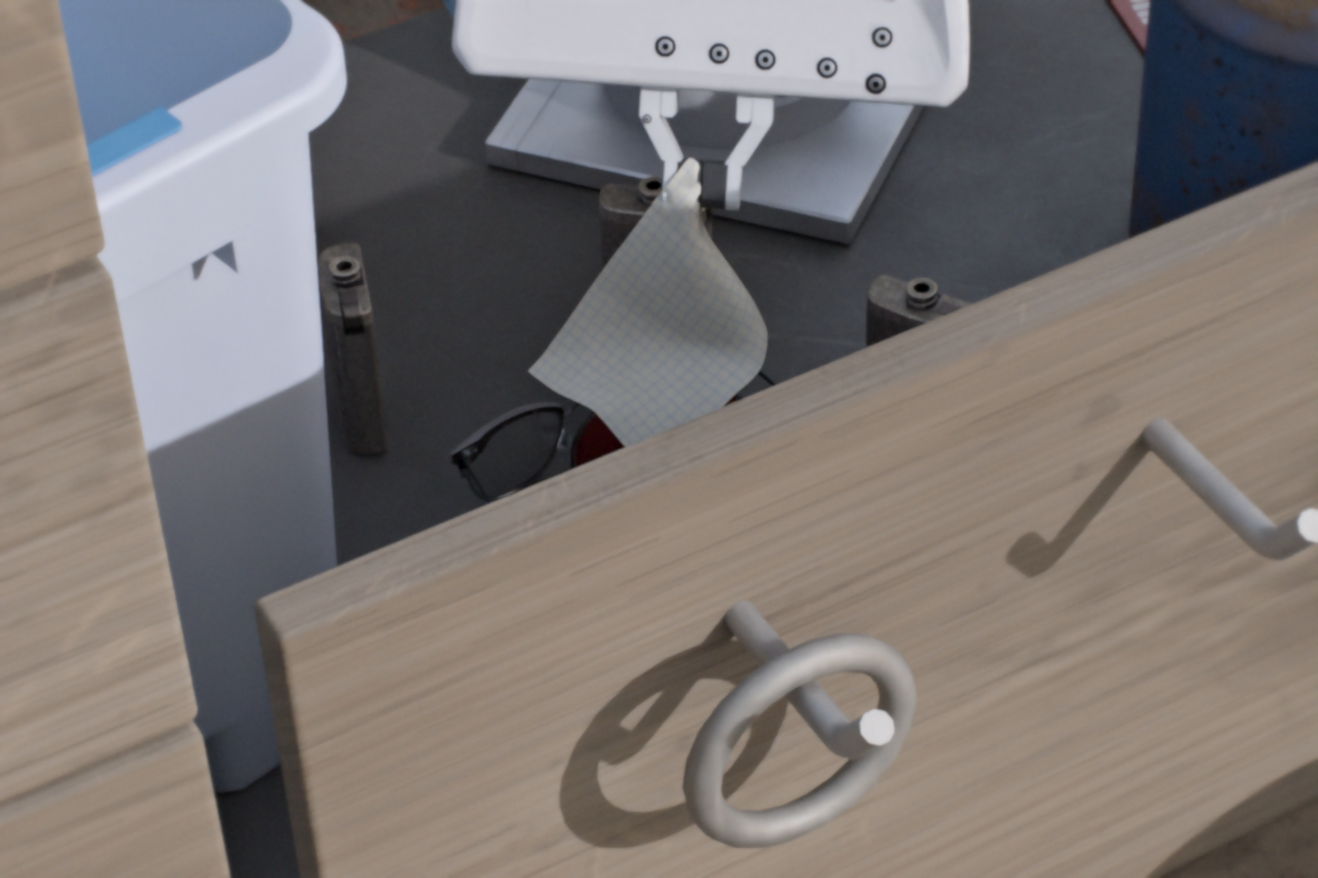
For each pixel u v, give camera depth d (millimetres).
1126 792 1104
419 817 913
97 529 705
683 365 1278
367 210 1514
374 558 862
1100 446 974
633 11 1225
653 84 1231
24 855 756
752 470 896
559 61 1230
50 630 716
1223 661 1085
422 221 1507
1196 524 1026
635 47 1227
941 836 1060
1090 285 935
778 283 1465
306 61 1033
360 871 914
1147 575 1030
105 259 995
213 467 1126
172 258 1016
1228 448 1010
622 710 932
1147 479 997
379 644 860
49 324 663
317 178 1533
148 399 1082
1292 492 1044
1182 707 1089
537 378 1290
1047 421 953
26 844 754
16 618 709
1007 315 927
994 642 1008
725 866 1007
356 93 1582
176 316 1069
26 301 659
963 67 1218
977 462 947
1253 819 1160
